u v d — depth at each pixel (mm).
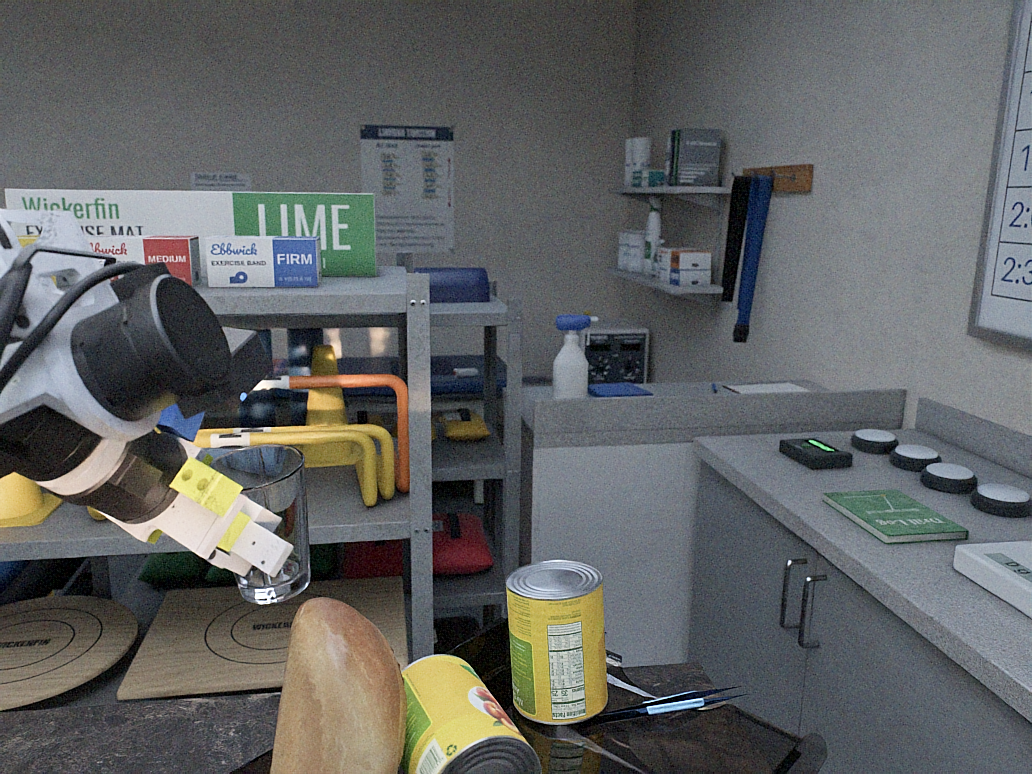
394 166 4098
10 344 383
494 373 2320
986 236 1770
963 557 1235
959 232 1895
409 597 1904
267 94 3928
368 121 4031
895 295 2133
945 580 1222
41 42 3722
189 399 409
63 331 392
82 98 3801
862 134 2257
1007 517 1469
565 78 4141
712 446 1867
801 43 2561
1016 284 1698
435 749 503
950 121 1914
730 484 1796
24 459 398
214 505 460
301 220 1486
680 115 3571
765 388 2425
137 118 3858
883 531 1358
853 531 1399
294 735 480
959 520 1453
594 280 4405
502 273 4314
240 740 885
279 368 3883
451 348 4360
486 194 4207
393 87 4015
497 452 2067
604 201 4317
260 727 907
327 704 474
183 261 1299
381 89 4008
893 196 2131
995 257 1753
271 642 1570
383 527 1361
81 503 451
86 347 389
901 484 1633
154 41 3796
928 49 1983
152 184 3934
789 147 2652
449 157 4132
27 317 373
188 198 1446
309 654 487
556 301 4397
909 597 1168
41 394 377
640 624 2121
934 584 1209
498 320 1880
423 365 1308
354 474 1591
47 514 1364
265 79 3911
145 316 382
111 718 920
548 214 4283
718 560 1871
